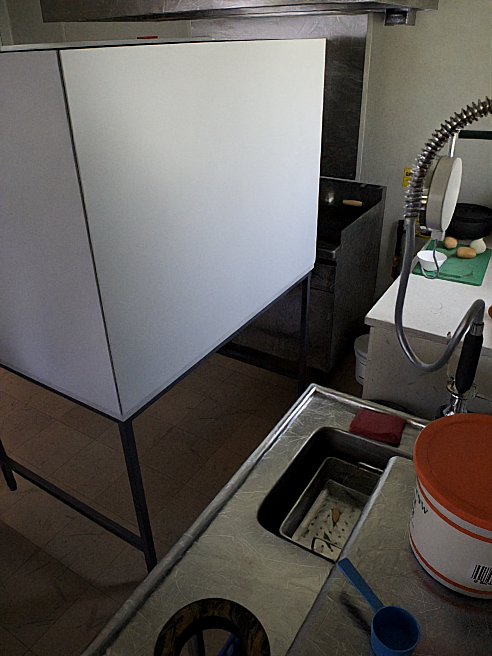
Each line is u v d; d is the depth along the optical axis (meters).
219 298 1.801
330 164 3.139
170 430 2.754
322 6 2.617
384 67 2.725
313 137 2.108
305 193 2.178
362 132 2.943
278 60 1.730
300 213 2.186
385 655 0.447
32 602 1.910
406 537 0.573
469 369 0.913
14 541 2.152
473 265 2.325
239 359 2.987
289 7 2.708
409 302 2.050
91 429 2.774
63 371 1.577
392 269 3.137
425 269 2.277
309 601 1.000
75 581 1.987
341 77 2.870
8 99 1.164
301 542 1.288
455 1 2.414
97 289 1.297
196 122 1.449
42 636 1.796
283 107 1.839
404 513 0.602
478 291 2.122
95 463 2.550
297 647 0.473
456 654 0.459
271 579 1.044
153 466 2.526
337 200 3.116
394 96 2.765
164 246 1.471
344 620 0.492
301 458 1.391
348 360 3.295
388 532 0.580
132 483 1.690
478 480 0.481
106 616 1.861
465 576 0.491
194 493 2.370
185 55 1.338
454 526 0.470
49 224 1.286
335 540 1.290
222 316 1.850
